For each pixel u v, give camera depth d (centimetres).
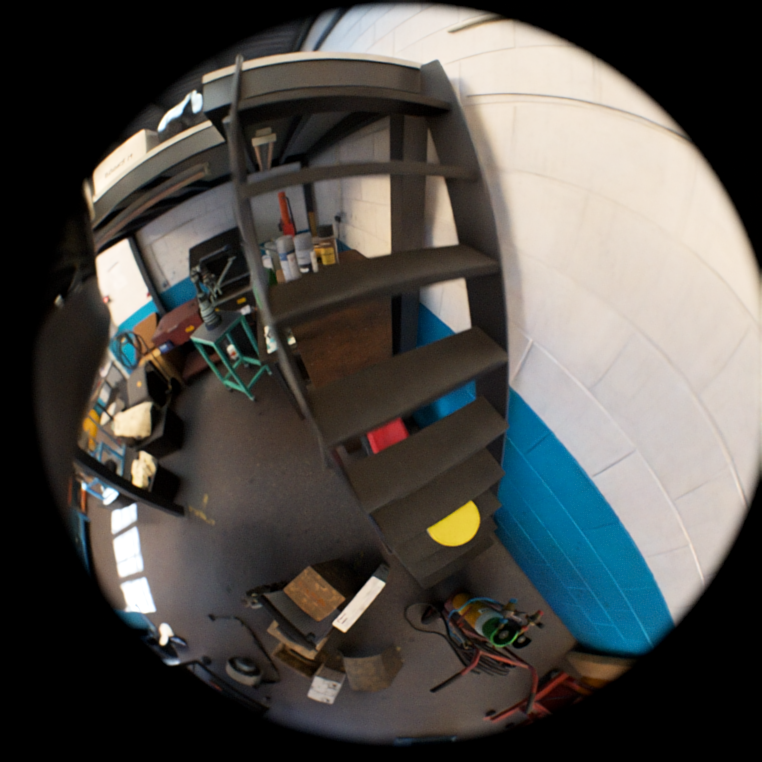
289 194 197.8
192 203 131.4
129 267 114.4
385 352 114.8
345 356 102.7
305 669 46.4
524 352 66.4
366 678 42.8
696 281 13.3
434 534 69.4
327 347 93.7
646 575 22.8
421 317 117.7
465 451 63.8
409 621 88.2
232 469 154.4
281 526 130.0
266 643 58.9
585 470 54.4
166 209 108.7
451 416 71.8
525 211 43.7
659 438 28.8
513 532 106.4
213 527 116.3
